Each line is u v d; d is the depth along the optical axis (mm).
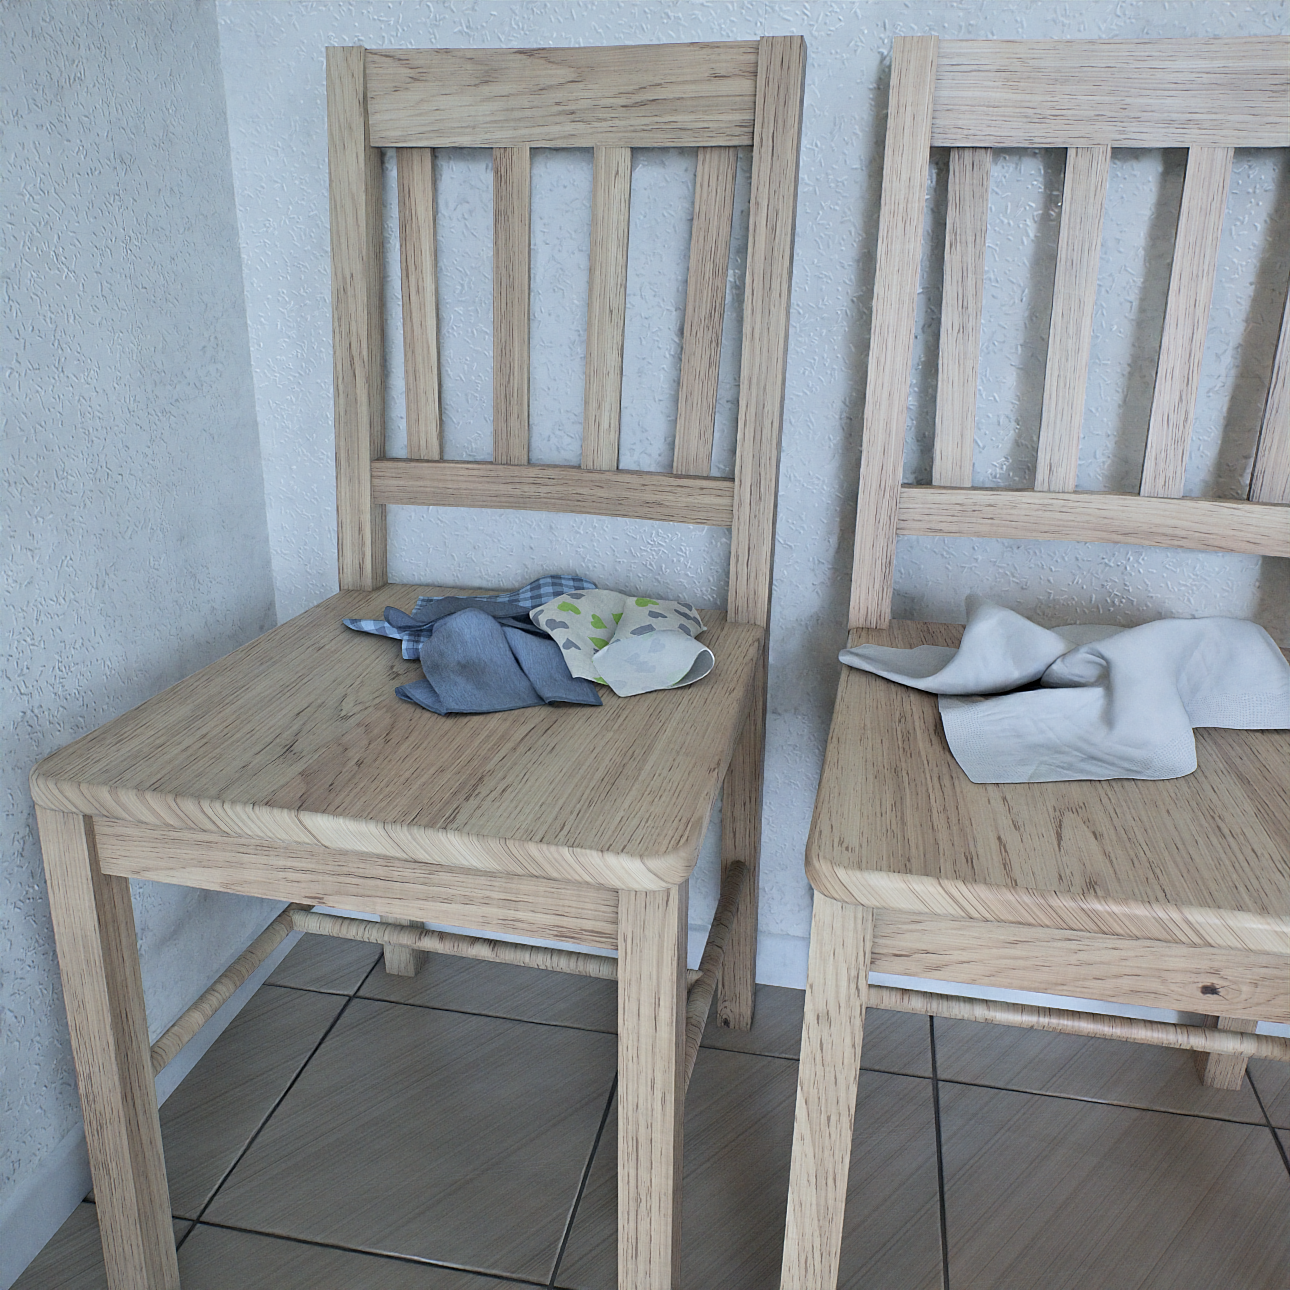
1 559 841
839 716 814
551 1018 1206
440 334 1110
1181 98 883
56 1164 938
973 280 942
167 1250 864
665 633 908
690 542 1129
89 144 899
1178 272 912
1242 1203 986
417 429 1059
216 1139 1041
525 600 1015
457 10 1012
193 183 1037
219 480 1116
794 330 1044
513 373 1028
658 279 1053
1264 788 716
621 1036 679
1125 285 979
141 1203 826
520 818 668
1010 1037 1186
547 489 1040
